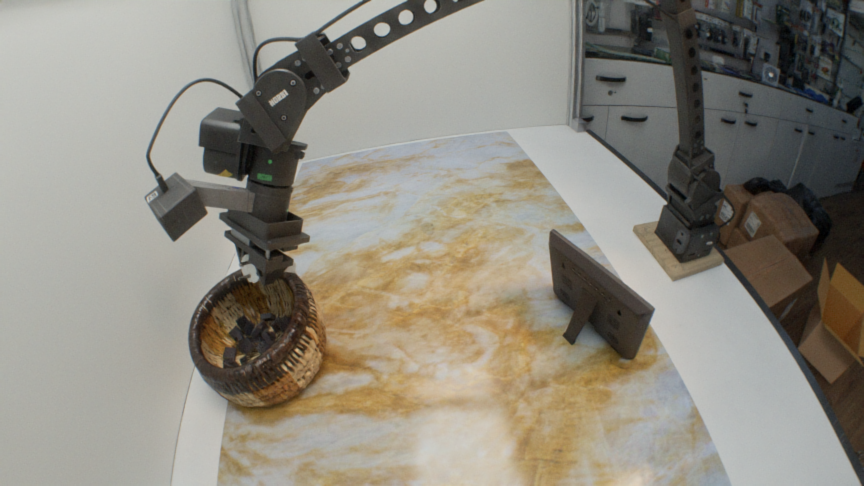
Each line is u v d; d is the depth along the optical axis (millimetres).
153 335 374
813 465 181
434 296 557
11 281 131
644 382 387
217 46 626
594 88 1211
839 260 1264
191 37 506
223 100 679
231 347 462
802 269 854
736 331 409
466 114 1038
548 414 380
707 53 1477
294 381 392
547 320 496
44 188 188
